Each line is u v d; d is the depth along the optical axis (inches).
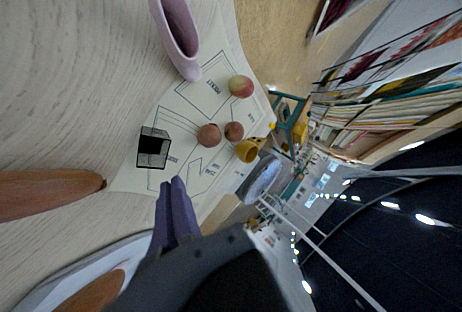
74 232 9.92
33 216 8.22
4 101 5.87
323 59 91.41
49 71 5.80
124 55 6.26
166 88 8.25
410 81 87.87
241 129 14.12
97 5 5.73
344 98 220.93
